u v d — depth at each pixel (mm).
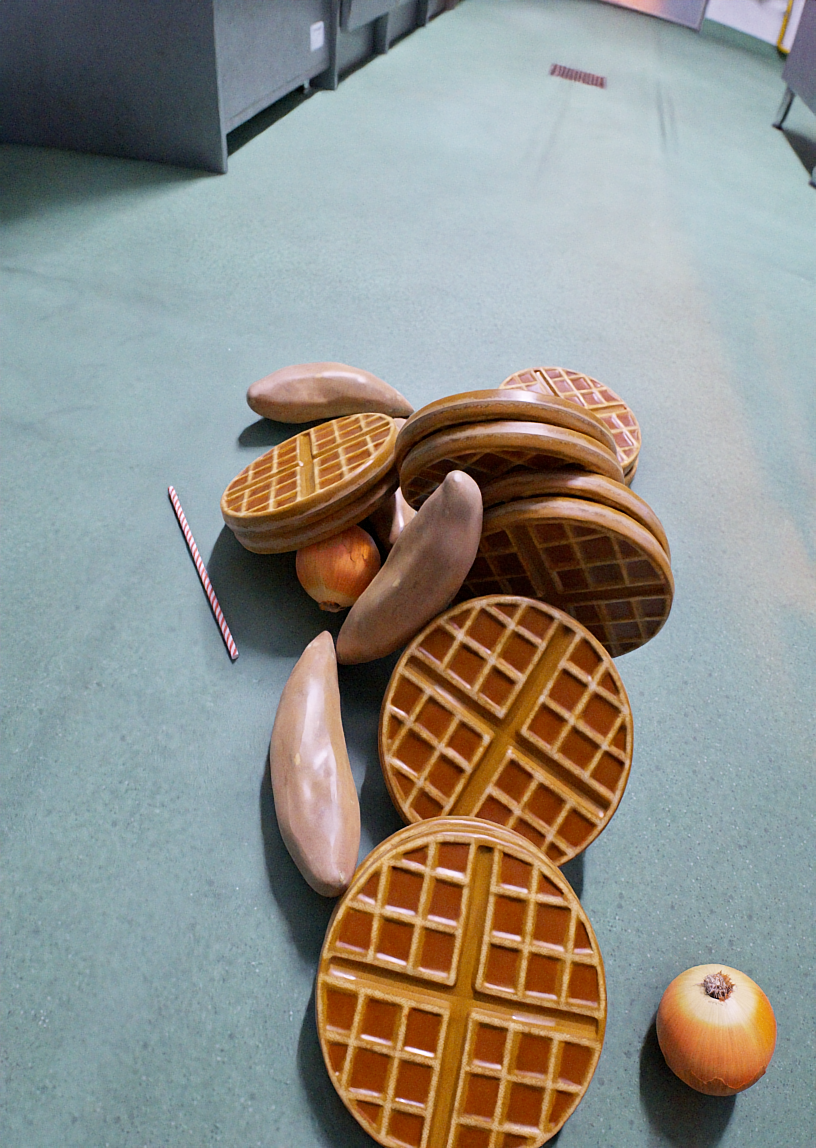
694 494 670
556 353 802
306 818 376
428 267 902
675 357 833
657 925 407
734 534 640
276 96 1166
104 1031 340
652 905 415
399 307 828
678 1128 334
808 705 524
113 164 1045
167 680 479
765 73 2603
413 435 425
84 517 565
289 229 934
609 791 383
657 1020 350
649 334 861
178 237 892
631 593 424
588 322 859
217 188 1006
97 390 671
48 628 494
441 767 401
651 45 2418
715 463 706
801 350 901
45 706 455
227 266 851
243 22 961
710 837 447
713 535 635
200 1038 345
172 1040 342
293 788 391
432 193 1069
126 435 633
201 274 833
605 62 1996
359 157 1142
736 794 469
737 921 412
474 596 475
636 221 1108
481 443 386
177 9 853
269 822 425
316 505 451
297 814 380
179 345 732
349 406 649
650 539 389
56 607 506
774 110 2026
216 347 736
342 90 1408
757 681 534
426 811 399
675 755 485
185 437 640
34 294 776
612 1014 373
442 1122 305
